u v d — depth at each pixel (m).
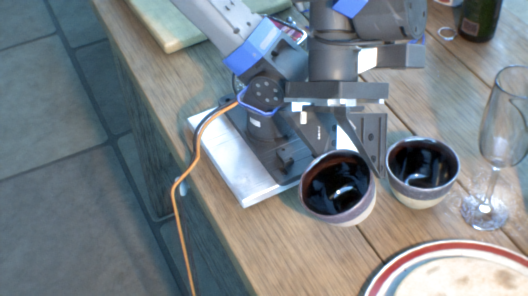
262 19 0.862
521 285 0.756
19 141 2.122
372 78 1.064
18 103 2.243
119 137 2.121
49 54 2.415
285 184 0.898
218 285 1.524
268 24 0.856
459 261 0.783
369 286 0.786
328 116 0.838
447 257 0.813
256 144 0.940
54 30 2.510
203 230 1.629
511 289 0.751
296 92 0.790
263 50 0.836
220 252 1.583
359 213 0.782
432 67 1.076
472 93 1.031
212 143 0.959
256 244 0.858
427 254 0.815
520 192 0.897
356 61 0.769
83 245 1.838
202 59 1.114
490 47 1.103
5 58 2.410
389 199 0.898
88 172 2.019
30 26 2.533
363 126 0.753
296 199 0.905
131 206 1.923
